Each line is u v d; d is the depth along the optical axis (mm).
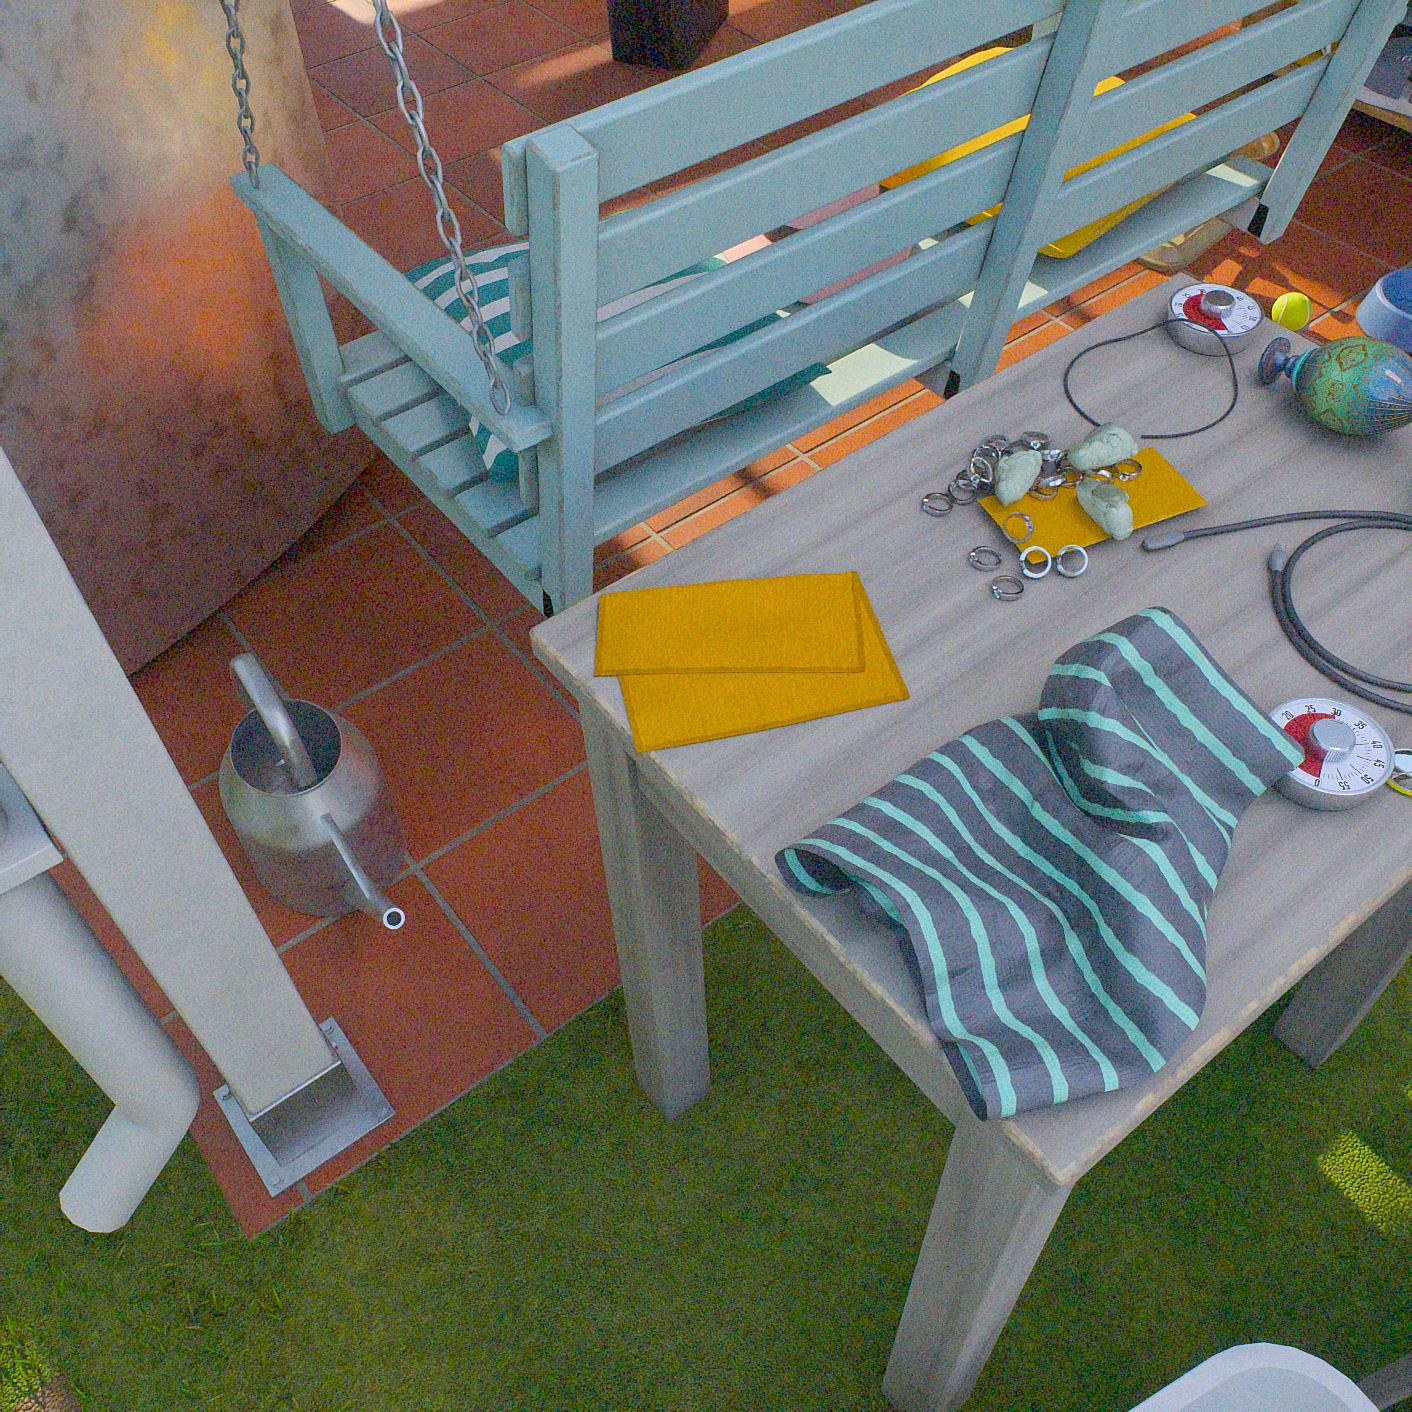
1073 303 2451
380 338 1643
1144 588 948
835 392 1554
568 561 1316
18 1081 1522
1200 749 802
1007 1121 701
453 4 3343
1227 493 1010
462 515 1460
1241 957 759
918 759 855
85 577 1726
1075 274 1698
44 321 1521
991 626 928
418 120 1006
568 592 1359
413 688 1888
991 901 743
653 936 1171
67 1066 1532
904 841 771
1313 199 2660
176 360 1698
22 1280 1380
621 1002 1567
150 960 1116
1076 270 1704
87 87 1450
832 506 1011
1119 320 1155
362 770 1579
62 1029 1133
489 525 1423
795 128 2895
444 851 1711
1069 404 1083
